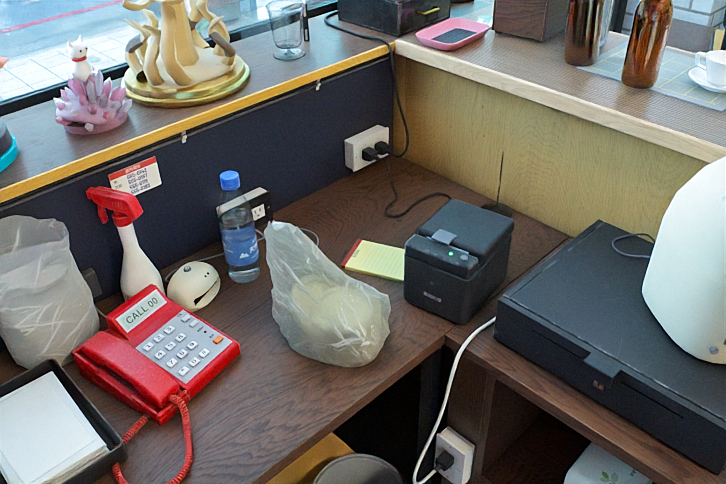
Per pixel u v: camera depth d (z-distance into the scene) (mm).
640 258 1196
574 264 1186
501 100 1410
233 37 1561
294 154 1484
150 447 1003
